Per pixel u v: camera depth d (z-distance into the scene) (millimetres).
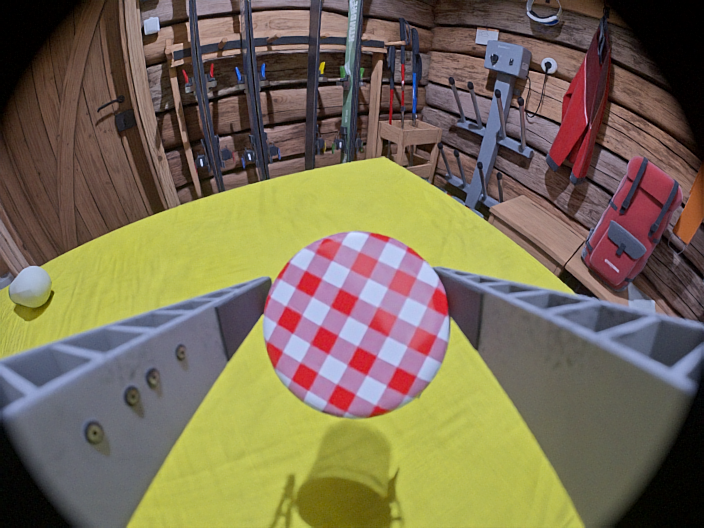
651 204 503
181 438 196
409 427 220
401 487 178
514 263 392
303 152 1476
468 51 1162
